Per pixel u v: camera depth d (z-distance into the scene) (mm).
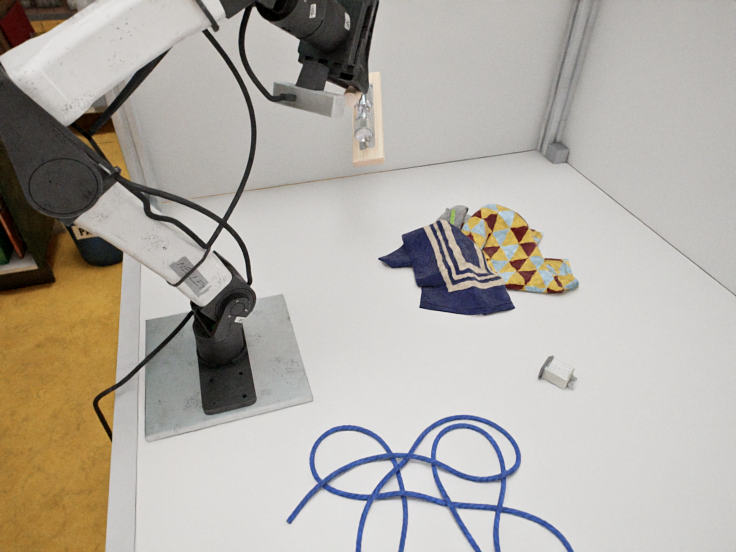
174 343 776
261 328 803
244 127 1048
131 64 462
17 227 2150
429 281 889
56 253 2403
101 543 1433
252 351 767
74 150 451
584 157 1207
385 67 1062
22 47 438
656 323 849
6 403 1774
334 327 826
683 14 905
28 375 1866
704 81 890
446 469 636
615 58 1066
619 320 853
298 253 971
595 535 587
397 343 803
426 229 941
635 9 998
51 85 428
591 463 655
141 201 549
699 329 841
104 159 501
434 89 1127
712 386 753
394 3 990
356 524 591
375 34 1015
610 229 1053
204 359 728
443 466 636
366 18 617
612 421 704
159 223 562
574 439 681
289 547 570
